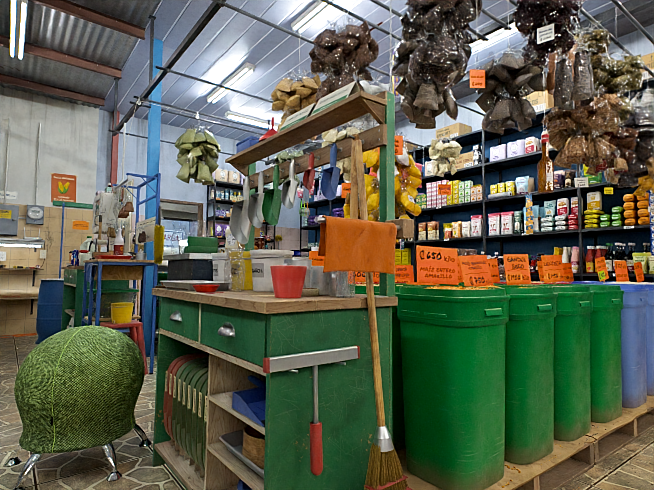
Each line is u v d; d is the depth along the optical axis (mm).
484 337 1438
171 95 5782
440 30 2088
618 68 2774
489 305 1447
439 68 2166
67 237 5992
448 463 1400
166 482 1701
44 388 1665
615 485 1726
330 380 1206
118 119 6369
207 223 7221
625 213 3860
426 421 1469
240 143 2023
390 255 1254
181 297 1570
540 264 3146
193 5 3836
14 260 5617
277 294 1207
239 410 1270
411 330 1528
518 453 1612
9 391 2978
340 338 1236
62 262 5941
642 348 2408
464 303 1387
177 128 7035
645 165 3032
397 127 6721
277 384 1098
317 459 1091
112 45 4538
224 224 7460
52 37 4422
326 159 1613
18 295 5420
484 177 4988
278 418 1095
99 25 4193
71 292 4844
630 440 2164
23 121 5754
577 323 1893
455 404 1391
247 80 5299
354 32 2221
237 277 1775
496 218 4866
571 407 1850
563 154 2649
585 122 2542
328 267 1105
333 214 7341
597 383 2086
